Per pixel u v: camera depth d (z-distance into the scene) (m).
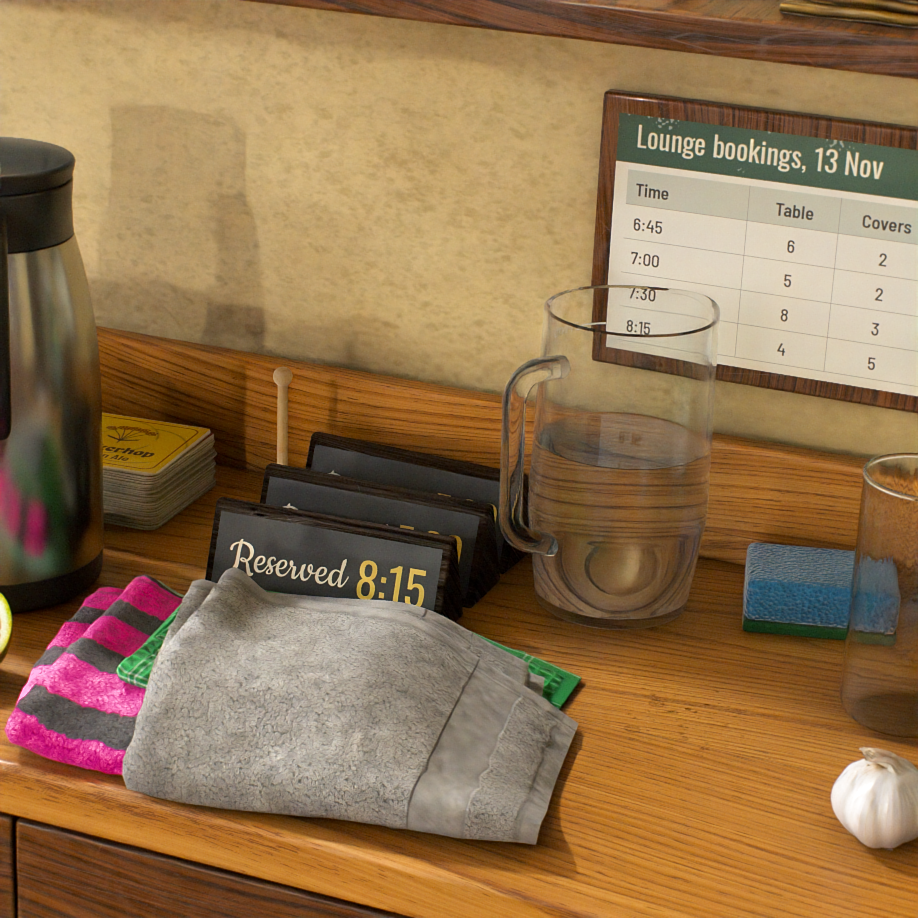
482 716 1.229
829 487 1.463
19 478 1.352
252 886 1.195
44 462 1.357
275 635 1.241
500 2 1.287
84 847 1.229
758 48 1.241
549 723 1.258
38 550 1.372
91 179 1.634
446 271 1.553
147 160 1.613
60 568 1.386
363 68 1.530
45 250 1.333
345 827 1.169
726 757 1.256
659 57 1.453
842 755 1.264
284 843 1.161
